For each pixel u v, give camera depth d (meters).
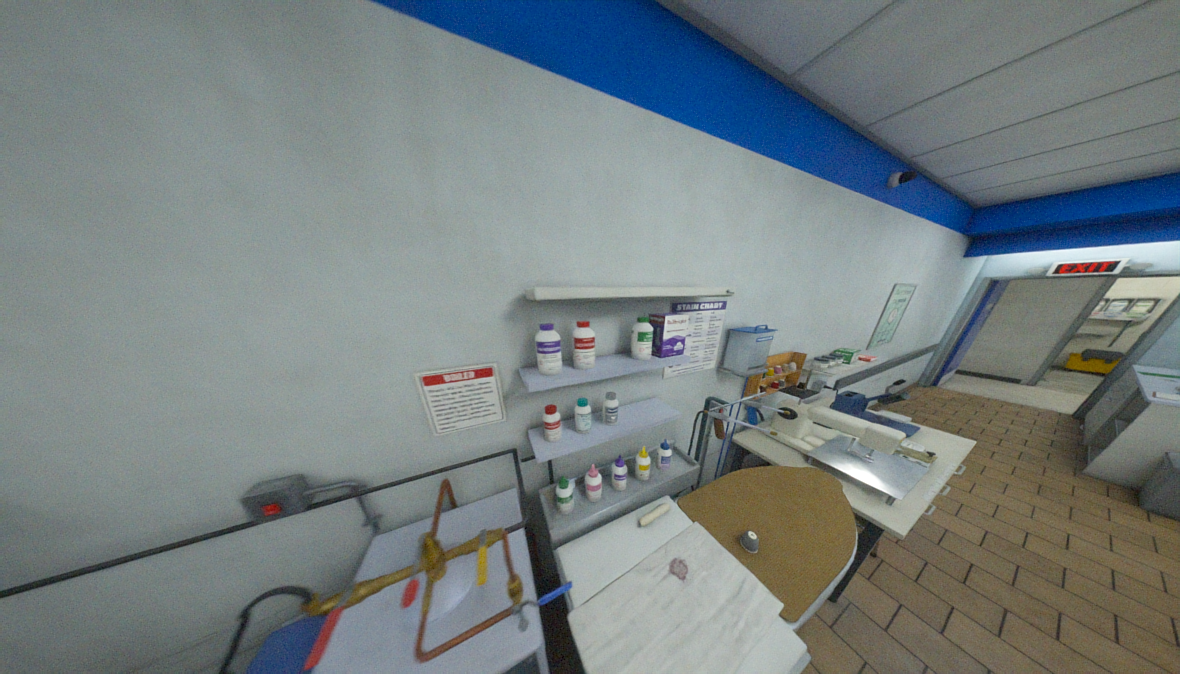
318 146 0.403
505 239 0.569
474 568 0.530
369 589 0.440
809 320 1.367
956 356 3.199
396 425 0.598
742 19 0.586
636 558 0.617
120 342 0.381
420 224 0.493
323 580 0.644
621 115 0.591
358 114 0.411
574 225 0.628
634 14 0.535
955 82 0.775
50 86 0.298
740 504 0.769
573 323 0.720
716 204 0.808
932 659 0.876
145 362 0.398
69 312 0.353
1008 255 2.630
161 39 0.318
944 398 2.949
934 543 1.274
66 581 0.440
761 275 1.040
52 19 0.286
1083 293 2.908
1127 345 3.622
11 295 0.330
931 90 0.805
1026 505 1.488
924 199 1.509
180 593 0.519
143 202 0.350
